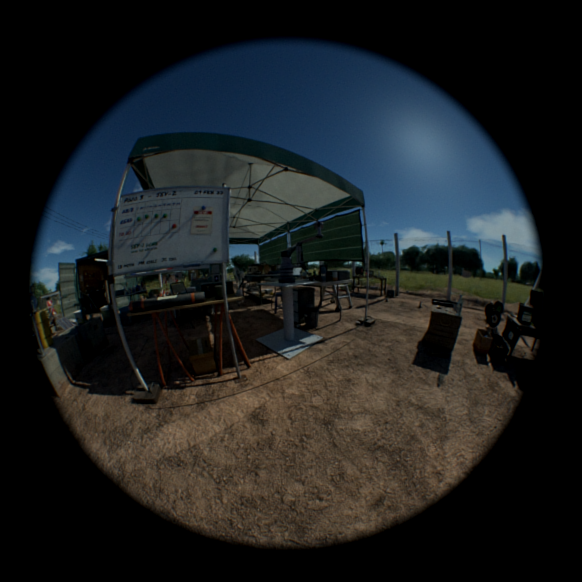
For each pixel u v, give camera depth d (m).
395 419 0.535
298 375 1.181
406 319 2.136
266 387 1.037
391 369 1.041
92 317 0.864
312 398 0.898
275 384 1.074
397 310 2.698
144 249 0.631
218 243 0.915
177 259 0.776
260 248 5.473
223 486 0.212
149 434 0.338
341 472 0.305
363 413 0.675
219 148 0.741
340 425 0.624
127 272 0.573
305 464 0.391
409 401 0.625
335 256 2.571
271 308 3.512
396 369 1.019
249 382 1.090
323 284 1.848
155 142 0.406
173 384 0.896
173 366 1.148
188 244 0.803
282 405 0.846
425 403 0.534
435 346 1.130
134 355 1.118
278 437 0.581
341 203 2.272
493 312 0.727
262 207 3.297
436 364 0.857
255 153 0.908
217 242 0.910
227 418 0.691
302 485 0.262
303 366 1.311
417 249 34.550
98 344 0.839
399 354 1.230
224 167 1.656
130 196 0.467
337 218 2.366
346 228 2.255
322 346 1.667
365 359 1.291
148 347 1.393
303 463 0.398
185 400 0.763
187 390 0.875
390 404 0.673
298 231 3.387
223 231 0.919
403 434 0.400
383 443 0.403
